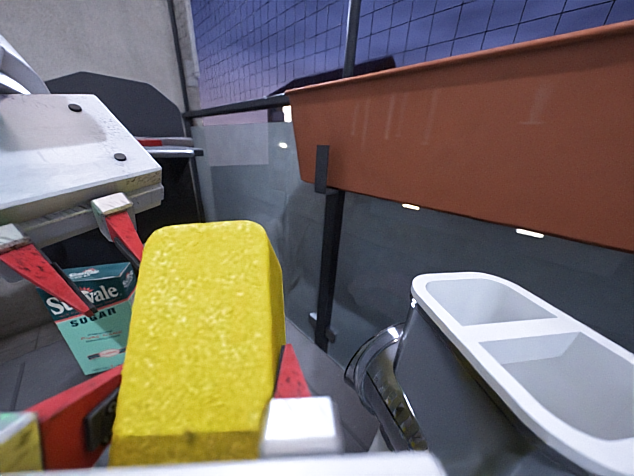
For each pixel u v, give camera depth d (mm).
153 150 450
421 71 214
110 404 68
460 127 209
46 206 111
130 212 134
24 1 768
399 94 236
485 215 220
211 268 82
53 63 851
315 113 325
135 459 63
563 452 57
